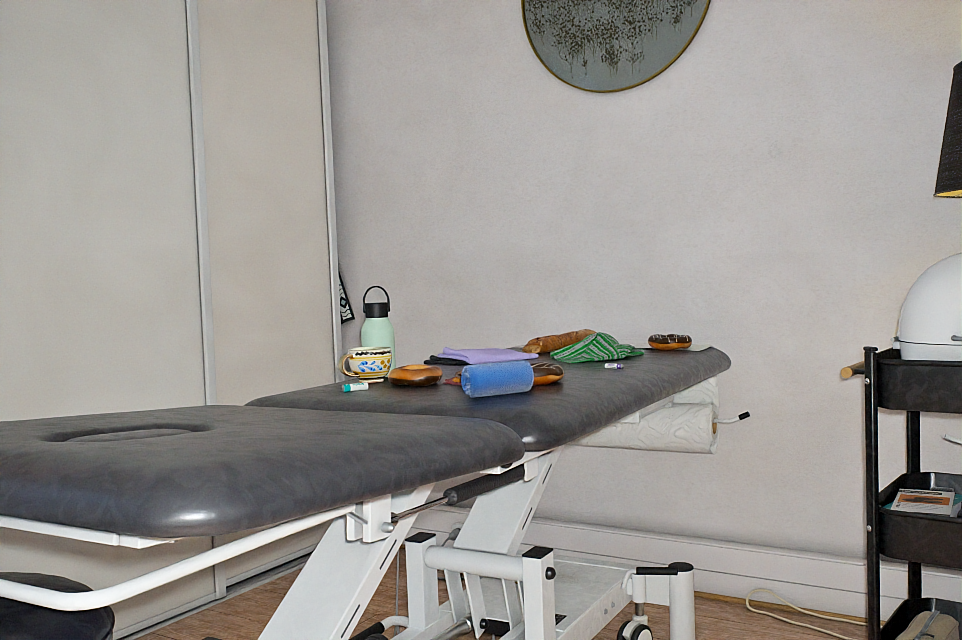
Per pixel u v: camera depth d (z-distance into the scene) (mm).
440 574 2858
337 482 941
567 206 2778
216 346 2754
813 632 2304
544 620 1790
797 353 2446
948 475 1874
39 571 2228
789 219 2432
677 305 2615
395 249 3139
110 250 2398
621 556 2710
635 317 2686
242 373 2843
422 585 1919
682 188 2582
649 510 2706
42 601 847
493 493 2004
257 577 2890
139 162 2475
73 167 2307
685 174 2575
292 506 874
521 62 2827
